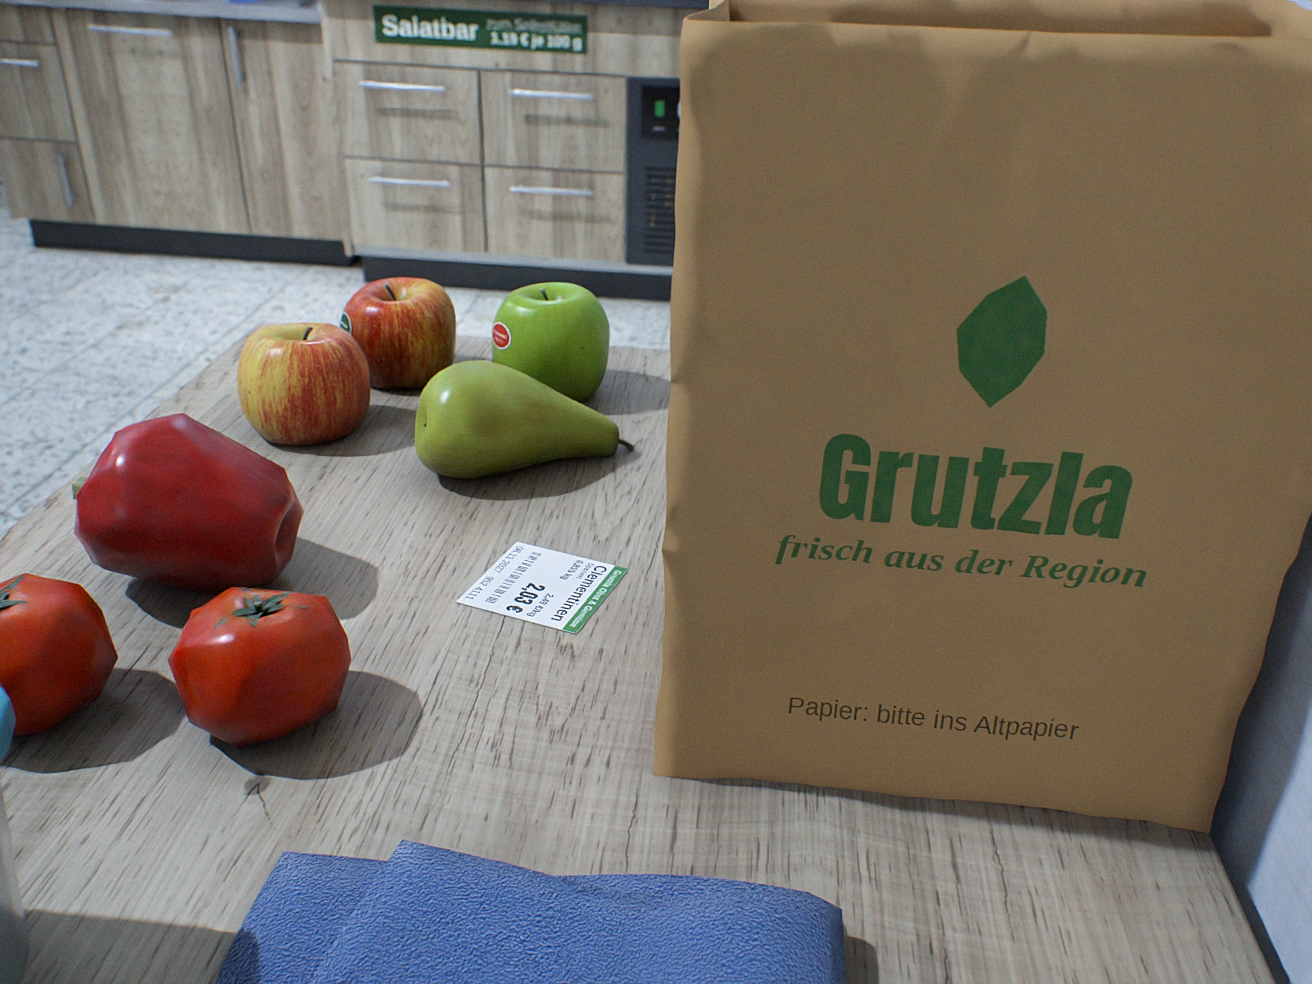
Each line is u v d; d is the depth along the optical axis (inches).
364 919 13.80
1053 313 13.36
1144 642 15.31
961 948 14.34
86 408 108.78
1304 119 12.15
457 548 22.27
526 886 14.31
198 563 19.34
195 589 20.29
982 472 14.34
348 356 25.47
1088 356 13.56
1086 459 14.18
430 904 14.02
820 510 14.90
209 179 143.11
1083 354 13.55
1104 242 12.95
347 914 14.04
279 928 13.84
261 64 136.02
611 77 127.50
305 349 24.96
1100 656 15.56
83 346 122.22
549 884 14.35
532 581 21.26
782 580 15.49
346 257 148.10
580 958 13.40
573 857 15.42
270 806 16.09
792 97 12.55
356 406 25.89
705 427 14.24
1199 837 16.15
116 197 145.44
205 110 139.21
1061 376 13.71
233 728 16.40
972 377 13.82
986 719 16.13
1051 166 12.52
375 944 13.48
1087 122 12.28
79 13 135.55
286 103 137.81
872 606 15.46
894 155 12.71
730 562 15.29
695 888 14.34
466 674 18.82
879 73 12.42
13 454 100.12
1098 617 15.28
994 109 12.39
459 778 16.68
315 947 13.61
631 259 136.85
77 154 143.39
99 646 17.25
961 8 16.04
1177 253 12.98
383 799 16.27
